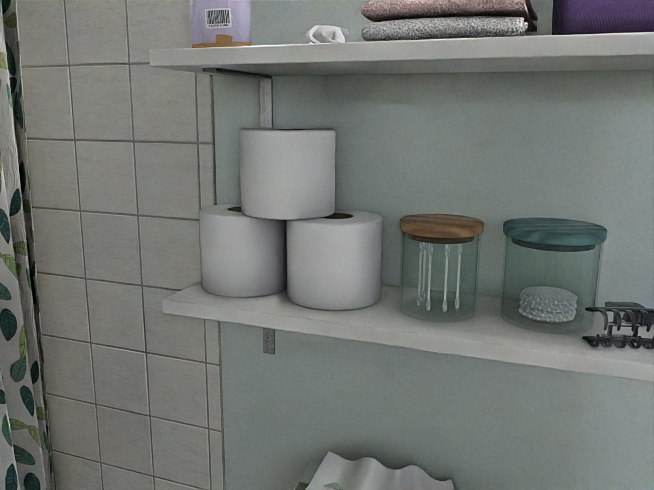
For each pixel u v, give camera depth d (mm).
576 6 523
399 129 735
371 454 837
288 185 661
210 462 935
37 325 852
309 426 864
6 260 761
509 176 700
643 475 712
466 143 710
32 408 810
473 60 549
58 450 1050
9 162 779
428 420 797
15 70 795
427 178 734
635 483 717
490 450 774
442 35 547
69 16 864
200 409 920
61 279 968
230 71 679
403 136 735
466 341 586
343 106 754
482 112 697
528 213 701
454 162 719
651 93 633
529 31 642
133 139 868
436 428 795
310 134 657
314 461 873
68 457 1044
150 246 893
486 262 729
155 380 940
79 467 1039
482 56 530
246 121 805
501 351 576
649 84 632
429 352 778
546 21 655
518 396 747
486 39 527
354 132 756
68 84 888
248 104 799
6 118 767
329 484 755
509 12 532
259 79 782
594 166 666
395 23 558
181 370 918
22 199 831
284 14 758
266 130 653
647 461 707
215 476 935
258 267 710
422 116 722
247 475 921
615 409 709
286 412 874
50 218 951
